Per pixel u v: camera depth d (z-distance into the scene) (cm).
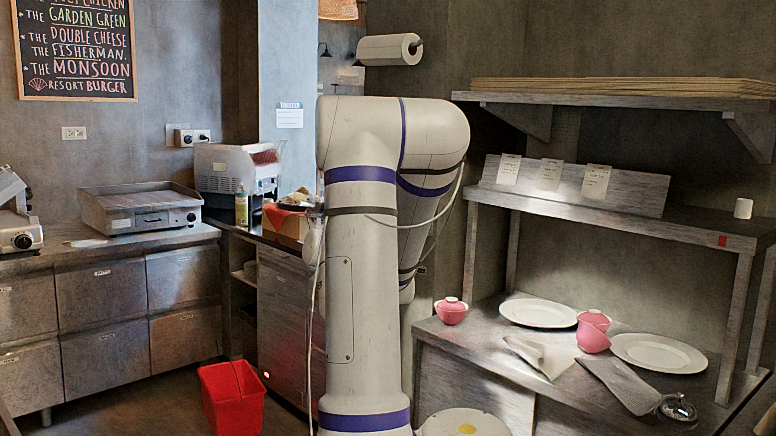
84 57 307.8
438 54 186.4
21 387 253.2
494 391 169.7
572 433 154.9
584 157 200.2
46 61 295.9
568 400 149.0
